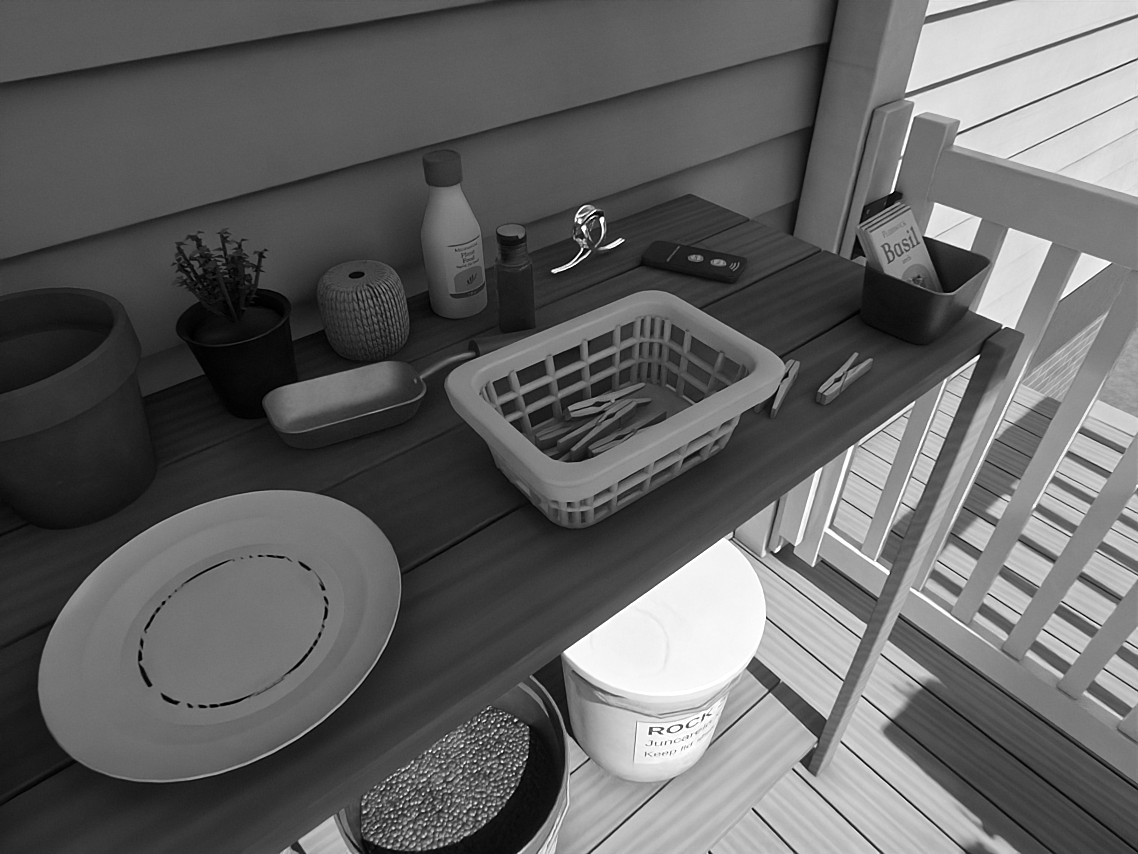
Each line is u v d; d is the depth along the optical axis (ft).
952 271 2.307
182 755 1.207
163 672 1.363
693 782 3.649
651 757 3.446
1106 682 4.392
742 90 3.096
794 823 3.805
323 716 1.248
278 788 1.224
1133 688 4.372
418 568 1.579
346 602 1.478
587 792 3.618
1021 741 4.121
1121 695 4.326
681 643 3.106
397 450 1.872
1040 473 3.394
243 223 2.069
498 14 2.249
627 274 2.567
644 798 3.593
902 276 2.222
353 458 1.851
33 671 1.396
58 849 1.152
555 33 2.393
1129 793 3.892
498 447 1.533
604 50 2.533
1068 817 3.805
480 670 1.389
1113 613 3.394
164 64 1.772
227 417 1.982
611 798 3.595
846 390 2.043
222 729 1.263
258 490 1.767
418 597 1.520
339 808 1.255
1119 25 5.315
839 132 3.366
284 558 1.570
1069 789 3.914
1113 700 4.303
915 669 4.477
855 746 4.115
